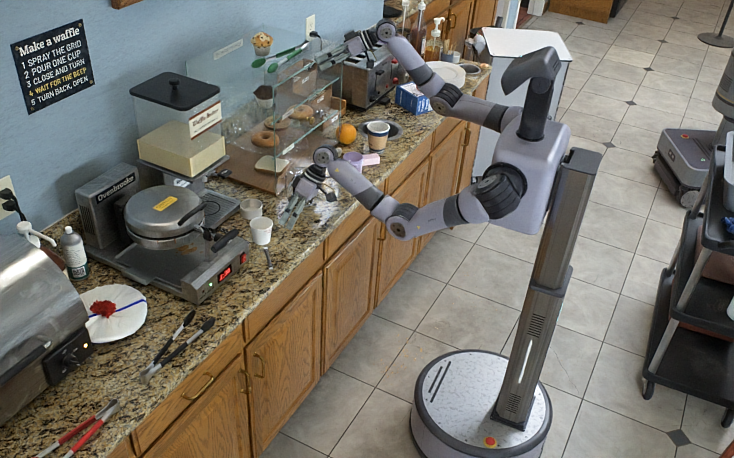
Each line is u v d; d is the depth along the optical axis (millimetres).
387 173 2654
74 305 1660
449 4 4794
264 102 2339
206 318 1953
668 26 6938
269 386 2373
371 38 2232
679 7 7454
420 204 3250
